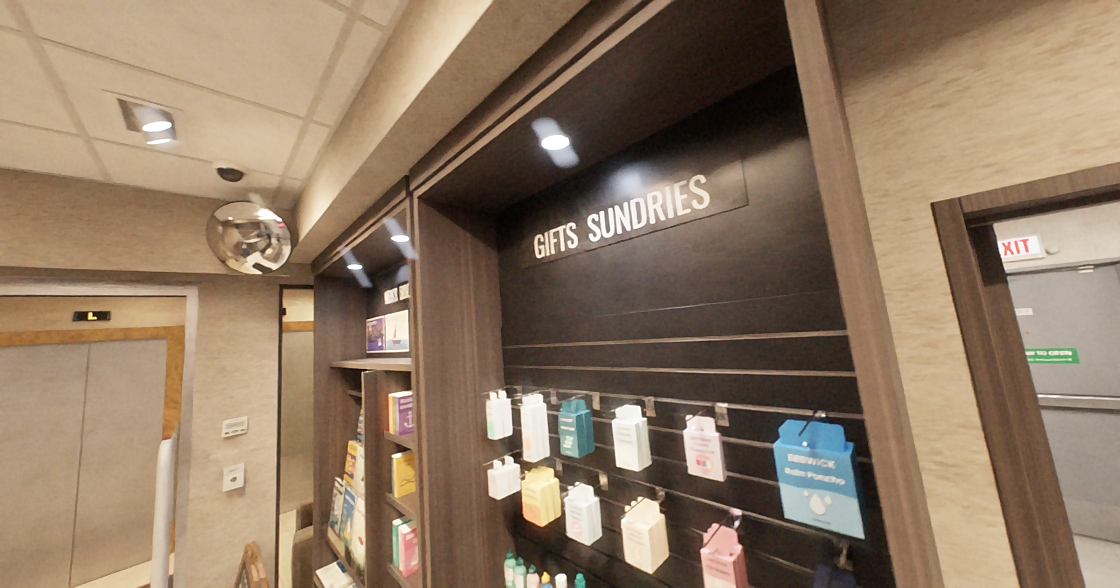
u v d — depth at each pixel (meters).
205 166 1.641
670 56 0.673
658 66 0.697
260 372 2.224
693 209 0.857
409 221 1.276
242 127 1.384
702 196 0.843
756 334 0.758
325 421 2.318
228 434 2.061
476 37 0.726
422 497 1.160
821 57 0.416
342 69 1.140
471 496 1.204
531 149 0.973
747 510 0.749
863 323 0.382
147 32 0.954
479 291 1.353
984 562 0.536
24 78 1.066
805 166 0.700
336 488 2.243
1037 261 2.742
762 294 0.748
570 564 1.099
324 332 2.390
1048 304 2.763
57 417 3.176
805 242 0.697
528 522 1.245
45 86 1.102
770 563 0.716
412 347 1.225
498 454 1.304
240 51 1.040
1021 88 0.525
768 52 0.686
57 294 1.745
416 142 1.091
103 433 3.341
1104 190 0.492
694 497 0.843
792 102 0.720
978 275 0.593
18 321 3.123
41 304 3.220
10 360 3.053
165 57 1.037
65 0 0.853
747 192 0.775
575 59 0.699
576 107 0.804
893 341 0.597
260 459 2.163
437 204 1.281
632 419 0.820
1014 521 0.515
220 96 1.210
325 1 0.909
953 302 0.567
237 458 2.092
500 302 1.416
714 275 0.820
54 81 1.083
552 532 1.159
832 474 0.549
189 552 1.905
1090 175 0.479
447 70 0.809
